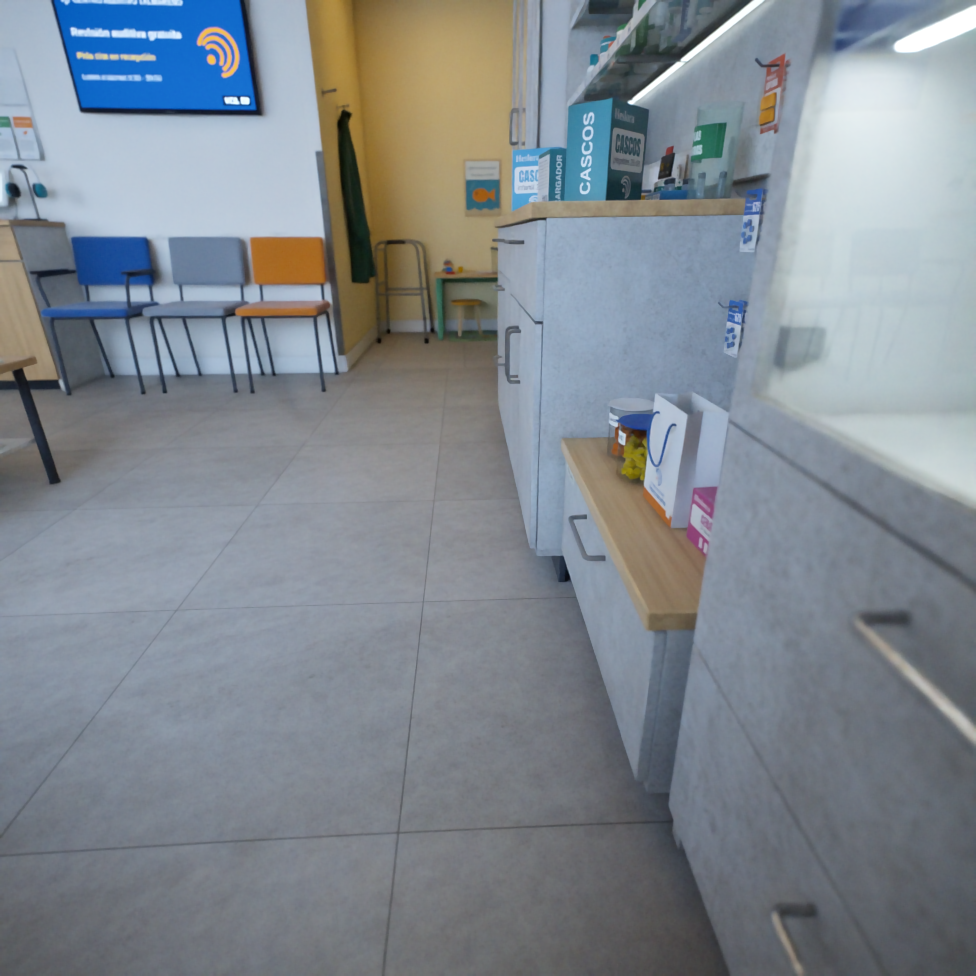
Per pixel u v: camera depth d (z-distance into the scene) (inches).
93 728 42.55
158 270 142.57
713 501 32.51
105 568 63.00
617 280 48.19
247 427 109.32
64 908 31.36
